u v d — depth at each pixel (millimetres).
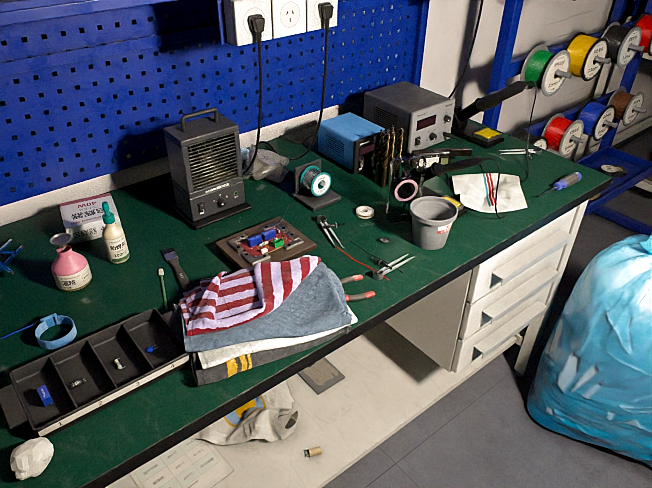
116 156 1329
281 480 1445
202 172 1206
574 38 1919
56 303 1050
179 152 1161
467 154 1478
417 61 1816
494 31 2103
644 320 1369
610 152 2599
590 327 1490
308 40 1523
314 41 1537
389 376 1732
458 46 2011
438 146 1613
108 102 1255
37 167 1224
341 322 944
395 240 1228
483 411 1821
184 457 1494
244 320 930
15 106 1138
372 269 1141
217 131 1179
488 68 2191
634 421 1539
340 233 1248
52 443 806
